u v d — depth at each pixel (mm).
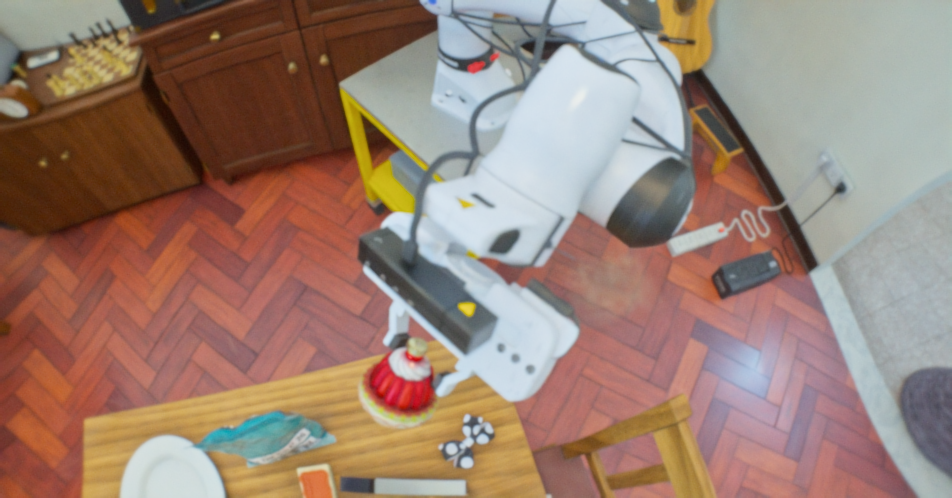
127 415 638
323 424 664
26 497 1155
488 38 987
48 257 1551
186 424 644
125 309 1474
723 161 1774
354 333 1487
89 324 1434
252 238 1626
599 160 372
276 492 610
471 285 401
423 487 589
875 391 1399
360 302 1535
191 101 1283
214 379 1389
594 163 371
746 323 1532
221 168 1577
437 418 677
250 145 1543
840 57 1216
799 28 1345
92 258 1560
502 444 662
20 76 1191
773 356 1474
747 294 1583
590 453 813
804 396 1402
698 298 1573
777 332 1516
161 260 1571
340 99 1490
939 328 1524
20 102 1057
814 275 1626
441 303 347
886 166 1158
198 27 1062
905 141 1078
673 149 427
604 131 360
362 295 1546
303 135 1588
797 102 1486
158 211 1667
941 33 948
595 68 351
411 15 1274
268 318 1495
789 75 1481
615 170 427
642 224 425
